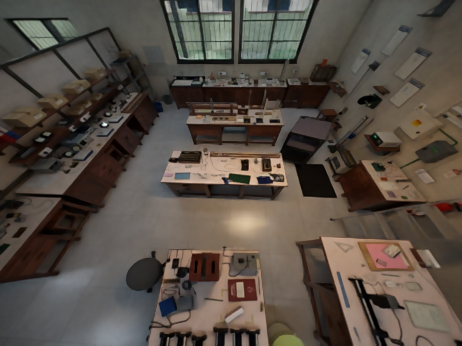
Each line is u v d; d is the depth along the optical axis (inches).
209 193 109.74
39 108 97.63
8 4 133.37
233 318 50.67
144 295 81.71
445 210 71.41
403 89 95.56
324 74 173.67
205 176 94.35
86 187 100.85
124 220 107.65
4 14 139.42
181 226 104.42
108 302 80.14
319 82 171.69
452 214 71.78
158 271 72.67
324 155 144.15
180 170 97.64
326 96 179.08
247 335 49.90
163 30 144.71
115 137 122.48
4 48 164.27
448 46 75.99
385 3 110.67
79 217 109.54
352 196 106.96
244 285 57.72
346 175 113.20
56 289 83.88
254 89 170.95
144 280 70.15
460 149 70.24
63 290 83.56
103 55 141.45
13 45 161.36
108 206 114.59
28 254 74.27
